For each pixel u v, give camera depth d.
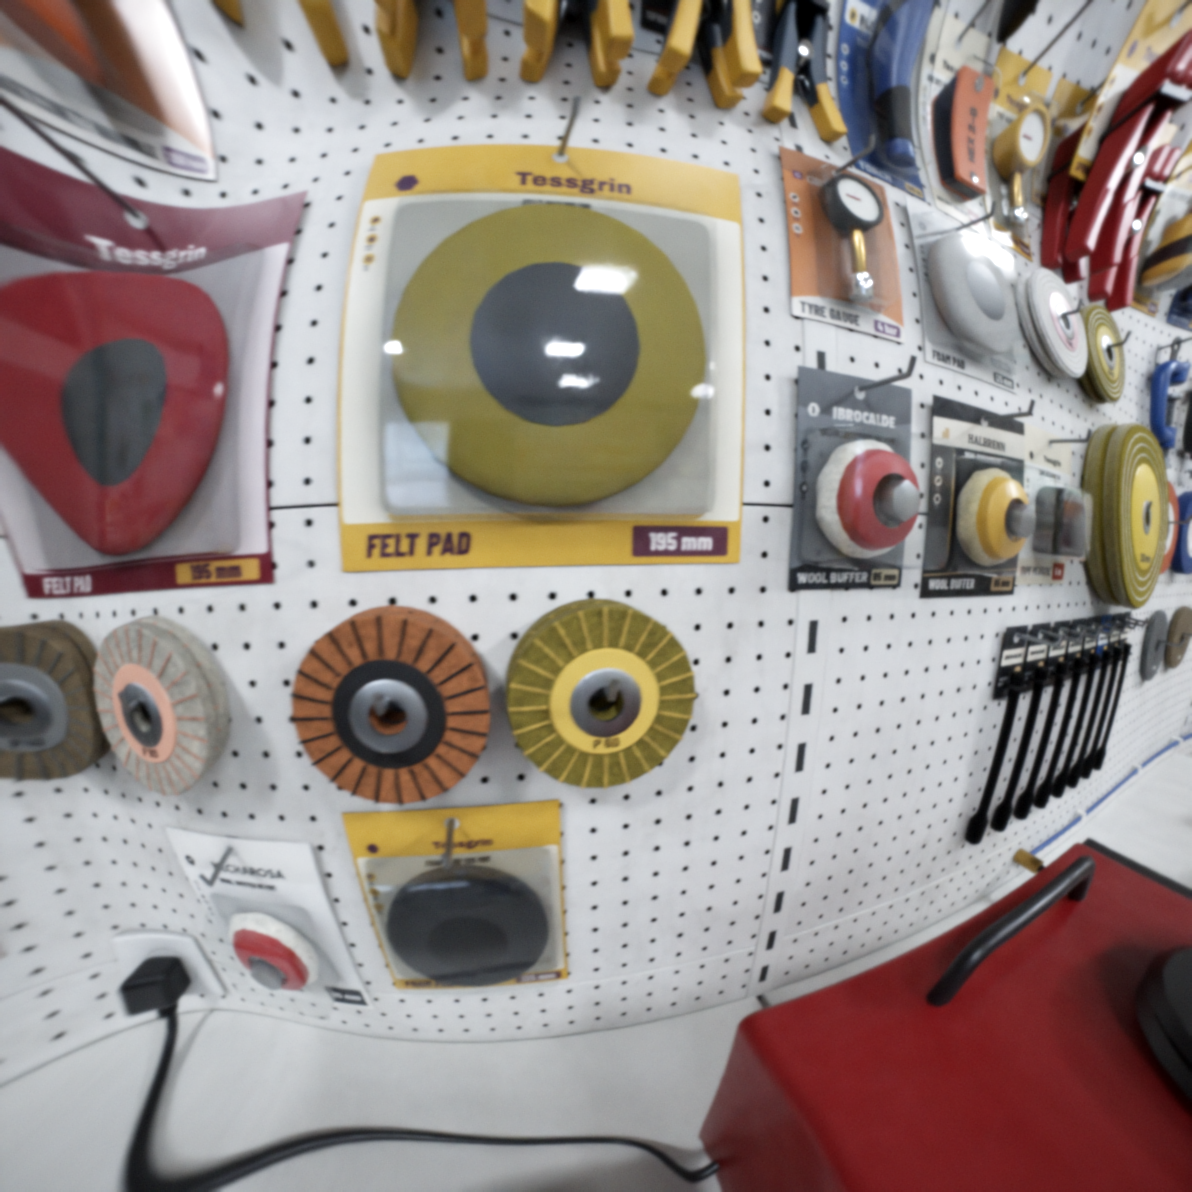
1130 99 0.324
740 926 0.418
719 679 0.365
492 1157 0.234
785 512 0.355
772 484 0.349
